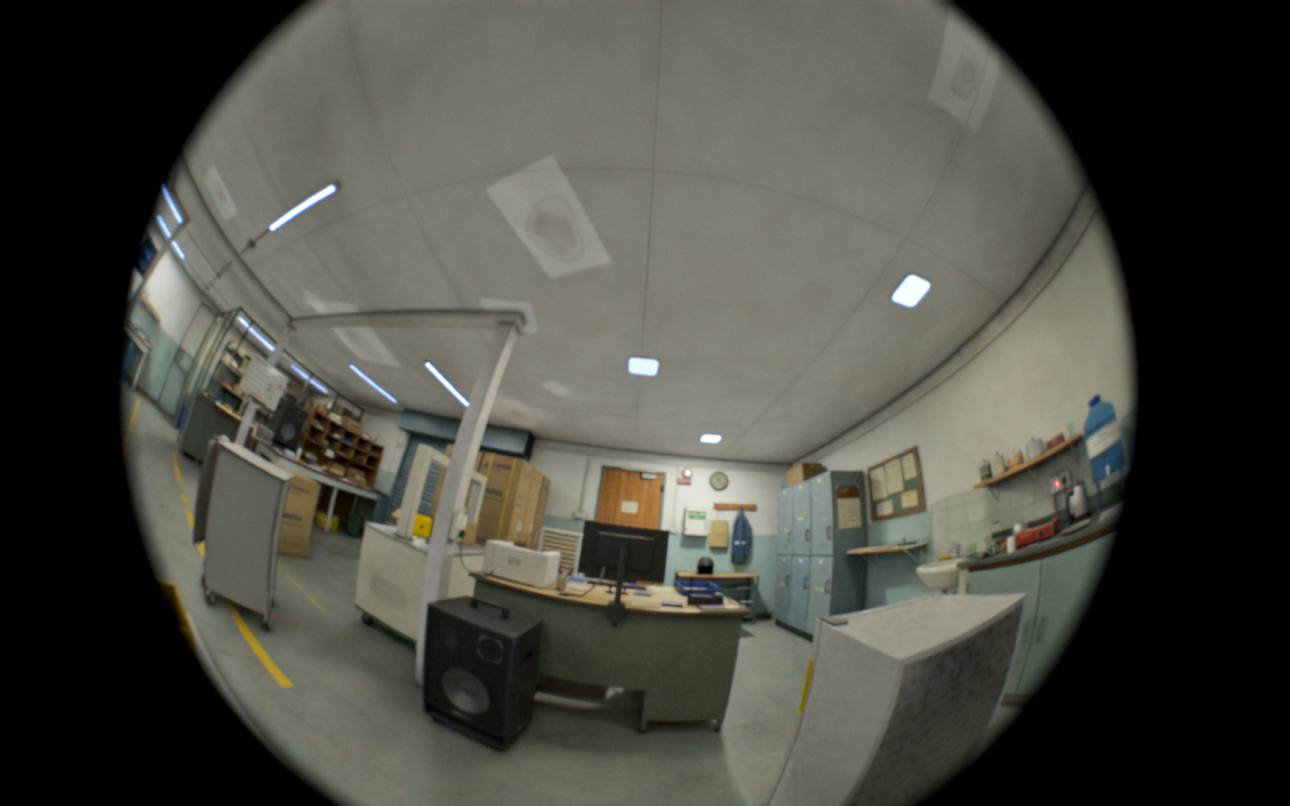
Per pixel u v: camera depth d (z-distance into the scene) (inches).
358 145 27.10
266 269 49.08
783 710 34.83
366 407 175.51
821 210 36.81
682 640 42.27
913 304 46.30
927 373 65.64
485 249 53.35
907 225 32.41
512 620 37.16
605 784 16.60
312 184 30.32
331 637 27.49
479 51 18.79
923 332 52.46
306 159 24.21
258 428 57.77
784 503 128.89
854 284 47.87
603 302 65.35
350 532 113.04
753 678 54.35
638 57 21.59
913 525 61.78
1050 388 18.96
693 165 35.53
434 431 156.35
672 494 153.83
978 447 42.48
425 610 38.41
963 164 16.91
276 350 70.58
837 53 13.91
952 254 32.05
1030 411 25.40
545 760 20.55
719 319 65.30
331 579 53.16
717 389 93.71
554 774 17.46
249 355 105.74
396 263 55.94
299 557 51.08
